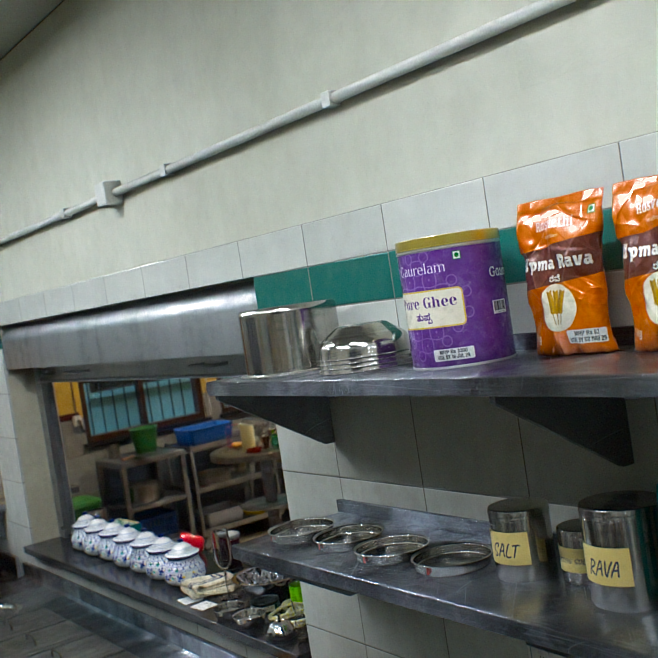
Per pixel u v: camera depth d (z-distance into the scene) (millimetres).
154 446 7917
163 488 8188
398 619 2166
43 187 3568
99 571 3623
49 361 3799
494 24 1652
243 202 2454
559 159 1616
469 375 1441
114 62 2937
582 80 1563
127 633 3329
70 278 3483
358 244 2088
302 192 2238
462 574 1663
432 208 1882
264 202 2375
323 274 2208
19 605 3866
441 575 1668
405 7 1871
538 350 1569
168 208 2791
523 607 1466
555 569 1593
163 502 7657
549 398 1474
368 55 1980
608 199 1548
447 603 1540
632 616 1369
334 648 2399
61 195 3438
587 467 1663
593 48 1538
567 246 1479
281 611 2840
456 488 1944
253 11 2294
